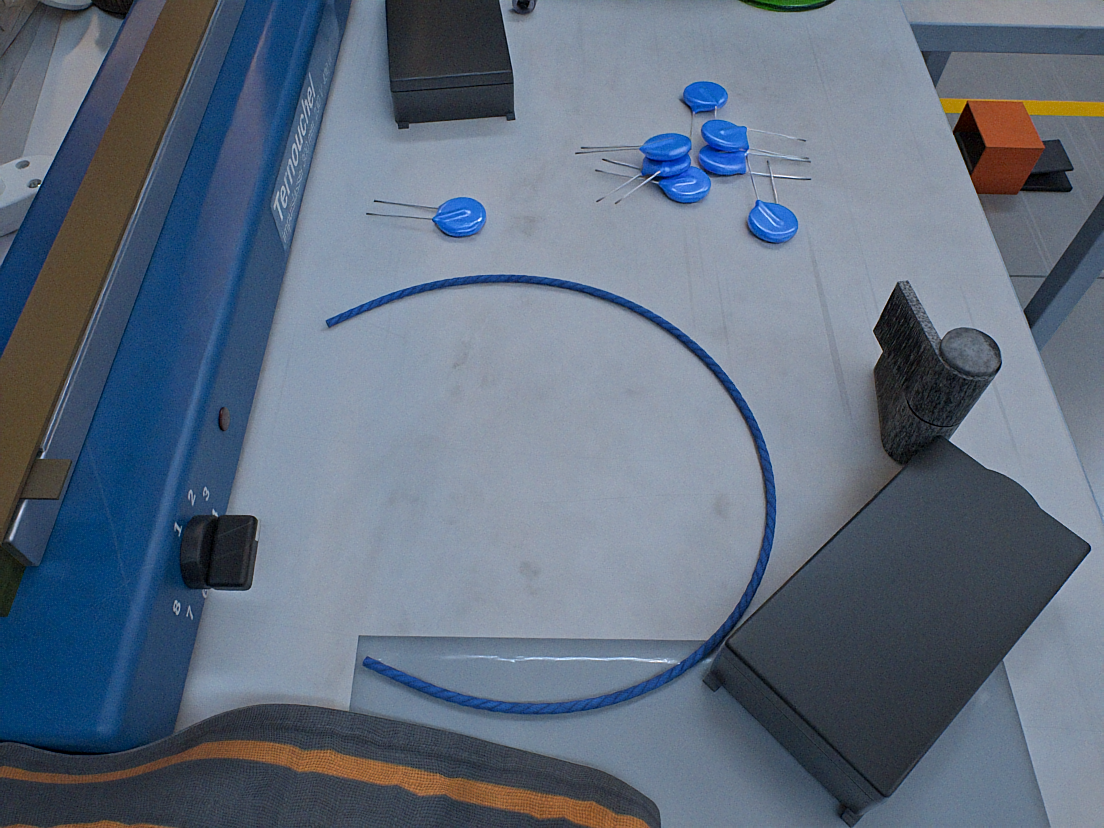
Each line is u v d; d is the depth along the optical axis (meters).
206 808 0.242
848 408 0.321
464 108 0.408
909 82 0.433
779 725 0.245
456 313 0.346
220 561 0.254
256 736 0.246
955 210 0.381
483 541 0.290
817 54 0.445
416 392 0.324
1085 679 0.265
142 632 0.227
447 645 0.270
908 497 0.272
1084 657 0.269
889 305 0.294
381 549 0.288
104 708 0.213
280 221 0.337
